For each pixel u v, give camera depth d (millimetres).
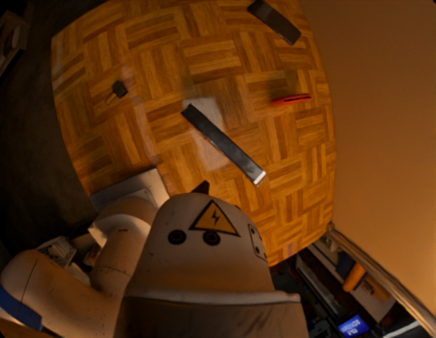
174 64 238
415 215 152
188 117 209
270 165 358
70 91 186
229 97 286
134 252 184
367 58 170
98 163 257
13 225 599
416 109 110
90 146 241
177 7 187
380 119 215
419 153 131
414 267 124
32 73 380
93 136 237
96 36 160
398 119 166
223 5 205
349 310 433
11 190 547
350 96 275
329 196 463
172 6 183
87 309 65
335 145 399
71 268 497
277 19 232
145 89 241
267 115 317
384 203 256
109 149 256
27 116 503
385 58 127
